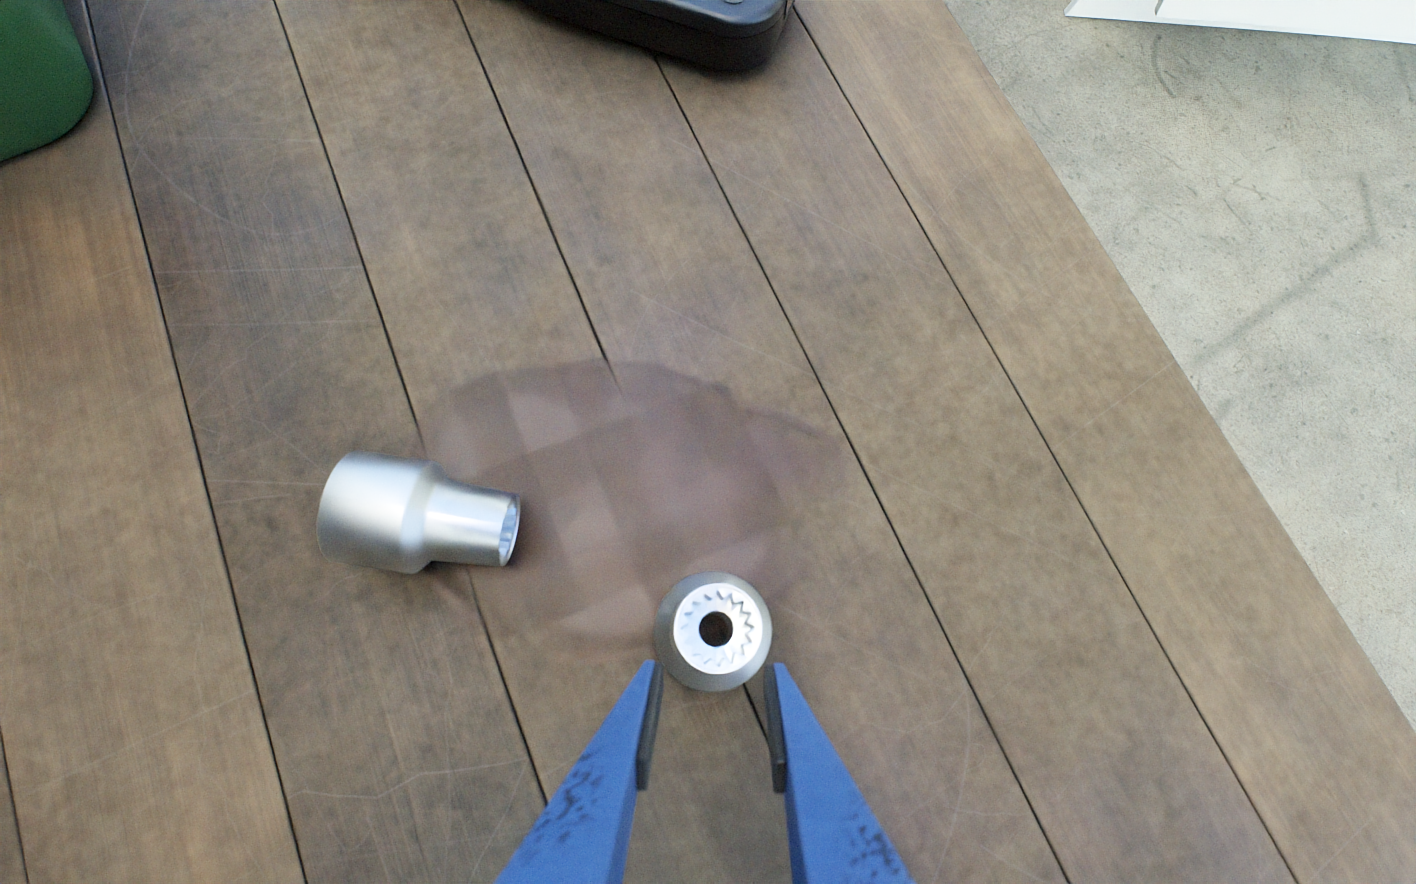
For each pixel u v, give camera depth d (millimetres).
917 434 214
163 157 221
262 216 217
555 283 219
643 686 133
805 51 255
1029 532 208
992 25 1337
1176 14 1082
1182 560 210
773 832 179
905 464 211
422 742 178
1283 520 1085
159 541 187
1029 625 200
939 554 204
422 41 242
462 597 189
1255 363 1165
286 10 241
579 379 210
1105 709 195
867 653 194
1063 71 1318
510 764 178
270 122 228
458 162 229
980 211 241
